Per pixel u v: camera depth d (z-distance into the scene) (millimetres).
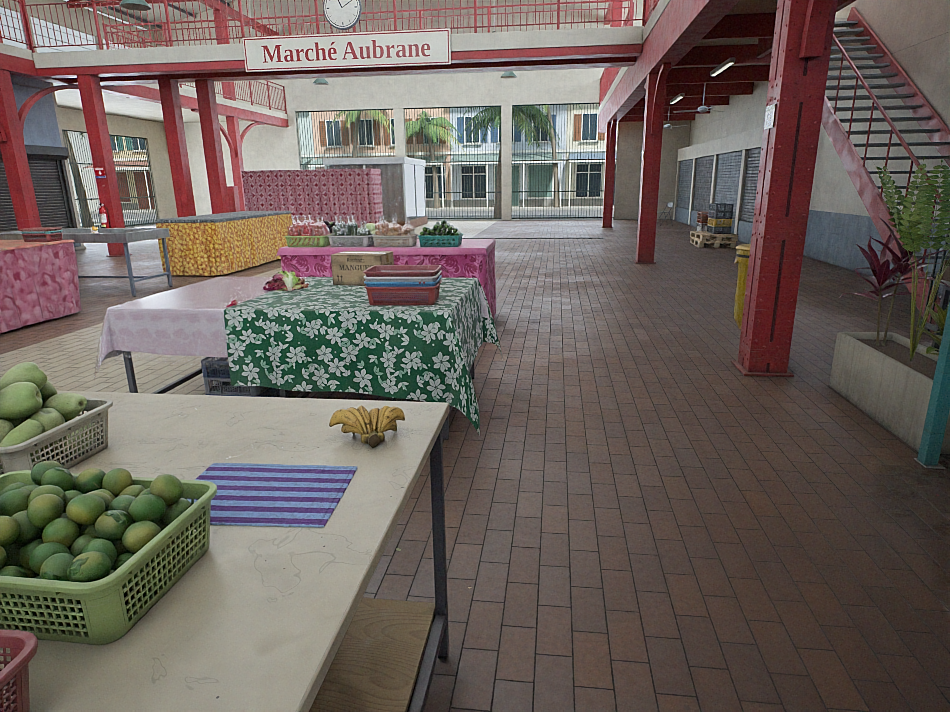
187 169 14403
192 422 1698
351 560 1065
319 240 6403
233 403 1843
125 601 966
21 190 12842
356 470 1400
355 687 1674
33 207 13119
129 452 1511
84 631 864
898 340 4371
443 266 6258
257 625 911
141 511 962
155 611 944
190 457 1479
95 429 1491
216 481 1347
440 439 1807
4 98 12373
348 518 1199
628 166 24137
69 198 15370
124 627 889
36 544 949
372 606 1994
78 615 853
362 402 1836
